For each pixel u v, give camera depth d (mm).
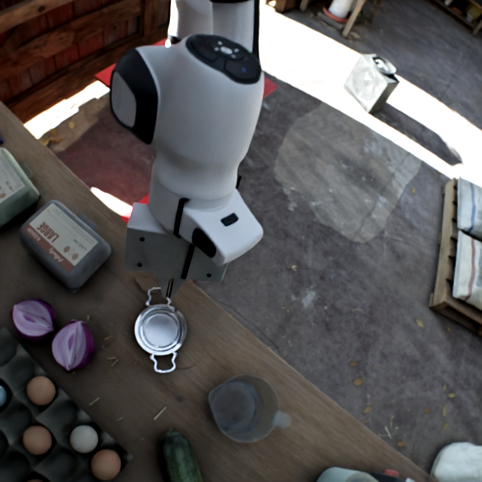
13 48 1227
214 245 323
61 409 480
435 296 1702
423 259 1839
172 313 587
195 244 338
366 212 1890
